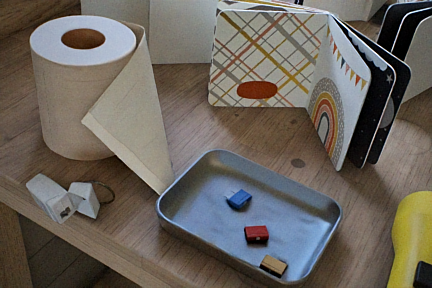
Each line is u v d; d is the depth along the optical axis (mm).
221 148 531
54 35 465
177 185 457
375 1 786
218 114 576
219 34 530
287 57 556
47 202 418
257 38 537
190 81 622
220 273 412
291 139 553
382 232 462
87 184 426
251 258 422
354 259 435
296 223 456
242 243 433
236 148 533
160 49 634
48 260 994
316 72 565
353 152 527
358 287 414
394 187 509
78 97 451
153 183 464
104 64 438
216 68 555
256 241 437
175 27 618
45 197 420
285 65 562
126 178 485
